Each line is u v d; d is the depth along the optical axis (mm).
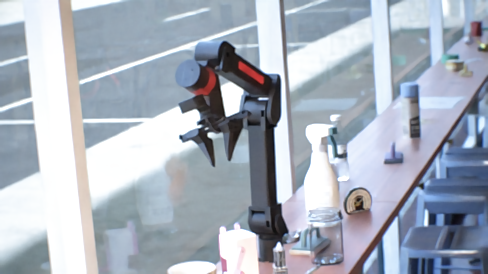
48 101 2013
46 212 2062
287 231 2641
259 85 2528
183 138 2375
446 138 4032
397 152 3696
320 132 2862
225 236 2533
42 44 1993
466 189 4463
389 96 4980
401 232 6108
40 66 2003
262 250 2636
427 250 3676
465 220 6756
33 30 1993
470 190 4442
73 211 2043
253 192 2602
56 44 1984
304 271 2550
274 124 2597
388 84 4971
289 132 3378
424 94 4987
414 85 3955
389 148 3858
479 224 6114
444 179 4654
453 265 5898
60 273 2079
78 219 2043
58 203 2049
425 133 4080
